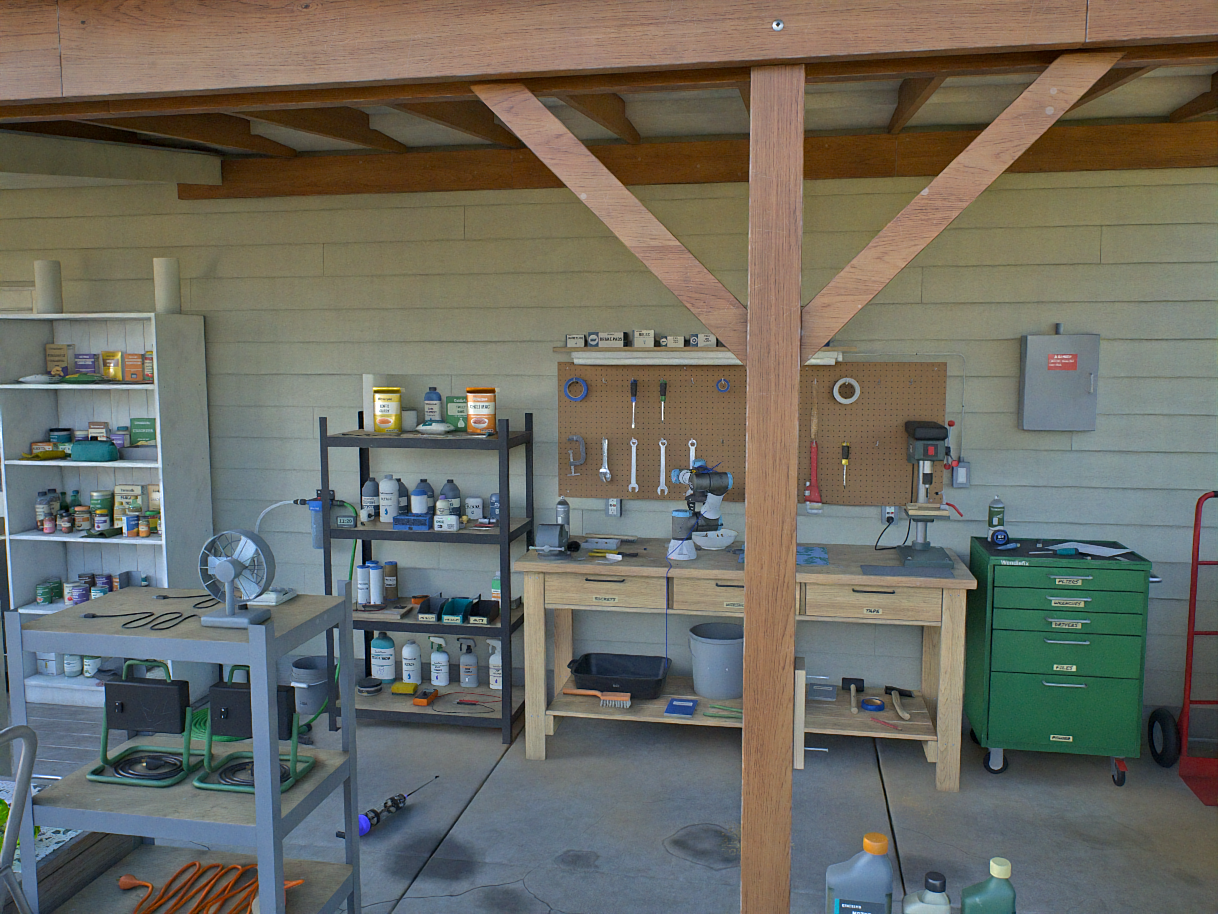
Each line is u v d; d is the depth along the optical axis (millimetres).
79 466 5306
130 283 5198
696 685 4536
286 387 5093
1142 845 3610
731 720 4222
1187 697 4158
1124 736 4040
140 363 5118
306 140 4697
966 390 4486
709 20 1600
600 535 4700
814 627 4723
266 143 4638
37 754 4425
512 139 4571
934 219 1628
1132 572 3970
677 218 4642
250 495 5187
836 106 4029
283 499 5153
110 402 5233
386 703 4734
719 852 3564
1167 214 4258
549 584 4276
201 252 5106
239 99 1895
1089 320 4361
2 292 5309
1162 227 4274
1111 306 4343
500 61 1669
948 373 4487
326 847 3604
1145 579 3979
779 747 1740
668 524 4800
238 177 4954
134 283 5194
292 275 5018
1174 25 1479
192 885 2423
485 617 4532
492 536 4460
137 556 5297
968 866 3465
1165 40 1498
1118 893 3292
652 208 4662
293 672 4929
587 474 4786
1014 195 4369
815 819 3813
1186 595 4399
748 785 1757
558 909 3203
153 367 4827
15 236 5288
